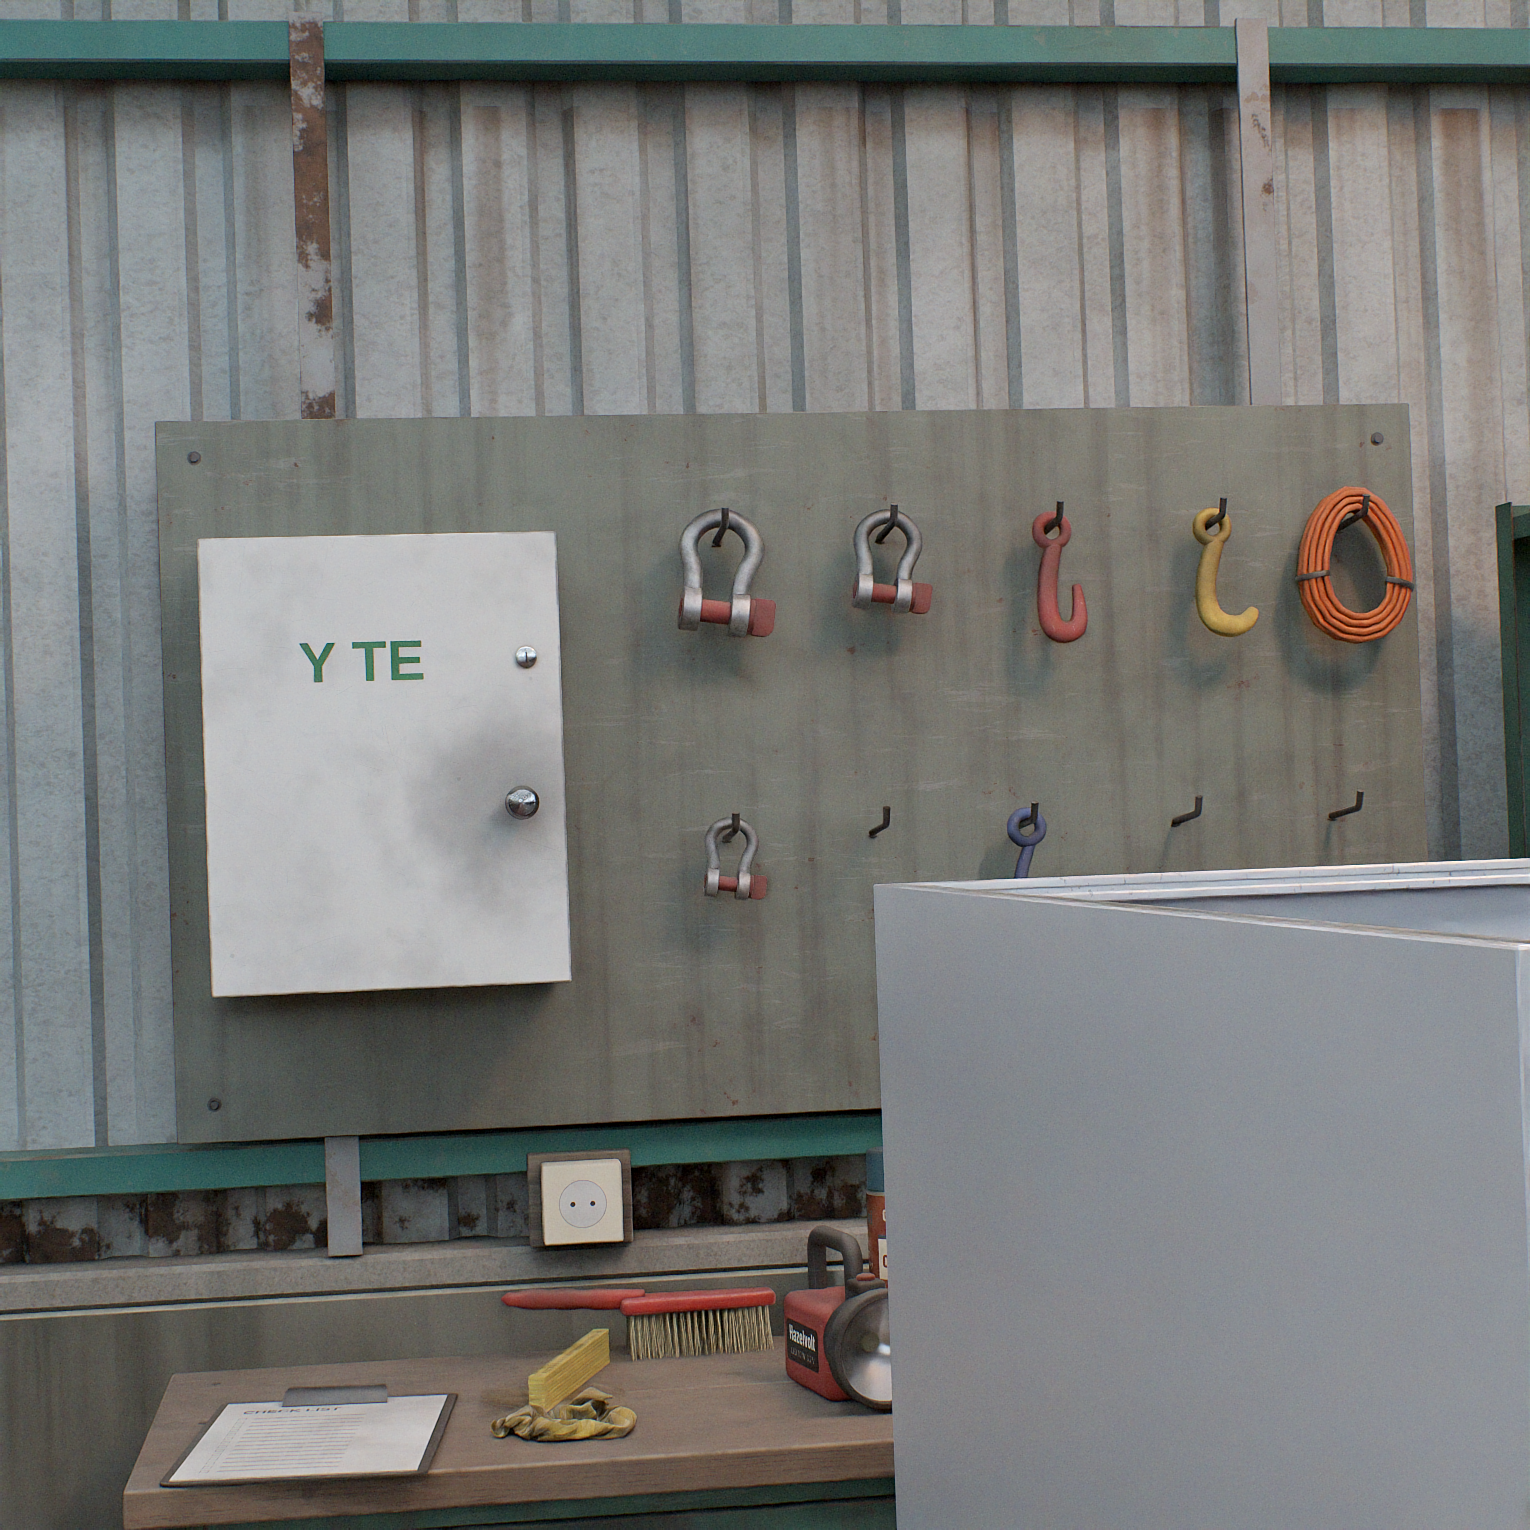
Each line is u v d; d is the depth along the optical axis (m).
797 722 2.892
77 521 2.891
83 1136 2.874
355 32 2.868
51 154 2.894
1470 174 3.119
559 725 2.706
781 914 2.884
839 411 2.909
